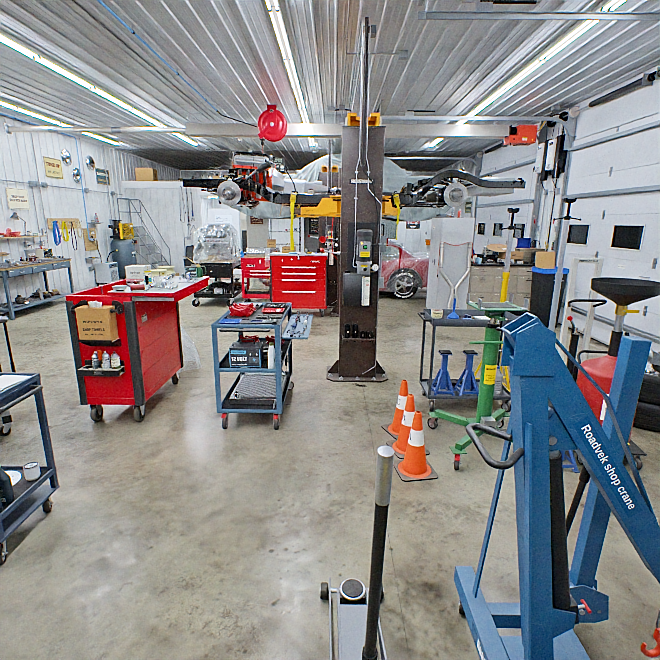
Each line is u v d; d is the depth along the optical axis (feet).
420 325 24.200
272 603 6.580
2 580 6.958
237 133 26.155
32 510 7.834
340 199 15.245
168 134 32.670
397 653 5.835
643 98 18.466
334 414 13.009
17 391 7.659
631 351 4.957
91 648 5.869
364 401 13.963
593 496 5.517
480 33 14.817
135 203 41.587
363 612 6.071
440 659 5.760
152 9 13.315
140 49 16.343
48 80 20.086
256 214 30.295
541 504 4.509
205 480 9.667
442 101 23.292
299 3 12.882
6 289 24.141
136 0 12.731
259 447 11.088
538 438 4.316
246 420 12.574
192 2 12.873
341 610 6.107
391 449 3.010
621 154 19.574
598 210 21.236
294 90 20.616
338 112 25.838
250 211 30.458
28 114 26.973
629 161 19.038
